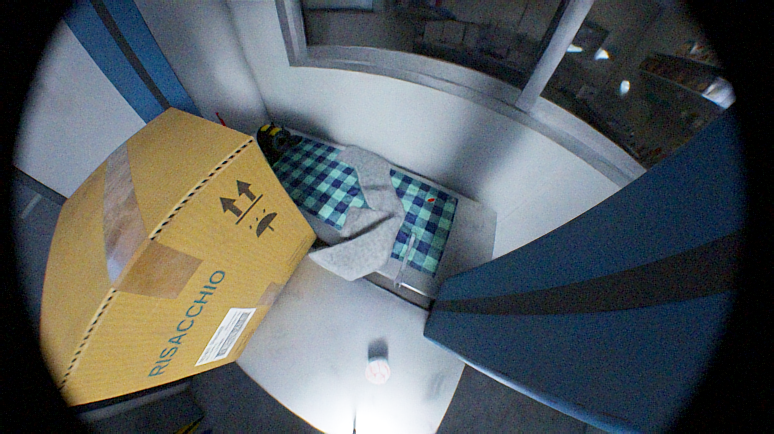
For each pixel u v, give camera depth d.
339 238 0.337
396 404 0.179
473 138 0.318
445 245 0.339
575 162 0.221
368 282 0.293
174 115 0.174
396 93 0.323
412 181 0.430
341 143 0.538
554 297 0.070
